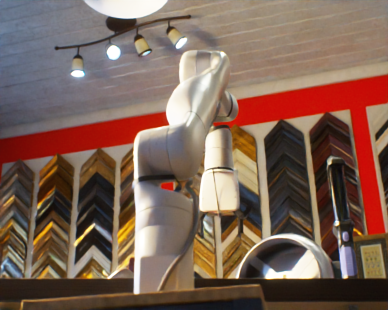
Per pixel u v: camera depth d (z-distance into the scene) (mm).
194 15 3577
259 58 3901
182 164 1119
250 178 3824
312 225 3625
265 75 4045
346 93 3938
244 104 4097
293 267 2097
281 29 3682
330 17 3599
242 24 3644
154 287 1015
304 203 3668
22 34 3695
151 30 3678
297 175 3758
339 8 3542
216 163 1758
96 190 4076
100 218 3977
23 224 4110
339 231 1565
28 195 4179
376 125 3761
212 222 3775
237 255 3648
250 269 2151
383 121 3761
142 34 3706
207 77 1387
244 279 1345
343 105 3909
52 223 4053
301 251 2151
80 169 4200
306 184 3717
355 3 3510
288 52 3856
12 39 3731
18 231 4097
